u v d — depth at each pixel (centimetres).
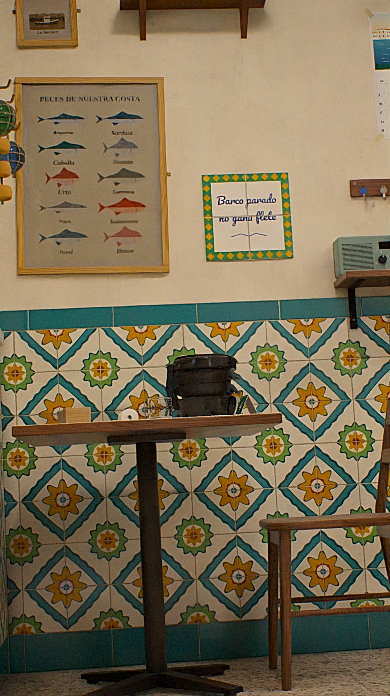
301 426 376.5
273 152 387.3
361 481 375.9
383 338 382.4
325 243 384.9
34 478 367.1
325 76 392.2
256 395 376.5
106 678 327.3
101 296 376.3
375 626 370.4
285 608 307.2
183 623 365.5
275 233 383.2
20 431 288.9
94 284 376.6
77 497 367.6
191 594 366.8
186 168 384.1
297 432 376.1
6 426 368.4
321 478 374.9
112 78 384.0
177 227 381.3
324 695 295.7
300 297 381.8
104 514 367.6
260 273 381.7
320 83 391.7
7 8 385.7
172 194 382.5
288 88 390.5
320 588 370.4
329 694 296.7
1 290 373.8
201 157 385.0
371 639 369.8
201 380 321.1
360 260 373.9
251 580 368.9
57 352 372.9
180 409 323.9
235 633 366.4
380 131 391.2
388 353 382.0
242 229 382.4
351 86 392.5
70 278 376.2
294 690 304.9
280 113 389.2
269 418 293.5
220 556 369.0
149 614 317.2
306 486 374.3
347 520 309.1
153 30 389.1
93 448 369.9
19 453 367.7
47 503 366.5
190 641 364.9
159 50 388.4
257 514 371.7
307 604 369.5
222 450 373.3
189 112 386.6
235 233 382.0
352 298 382.8
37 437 299.7
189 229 381.5
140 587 365.7
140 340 375.5
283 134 388.4
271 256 382.1
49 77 382.2
